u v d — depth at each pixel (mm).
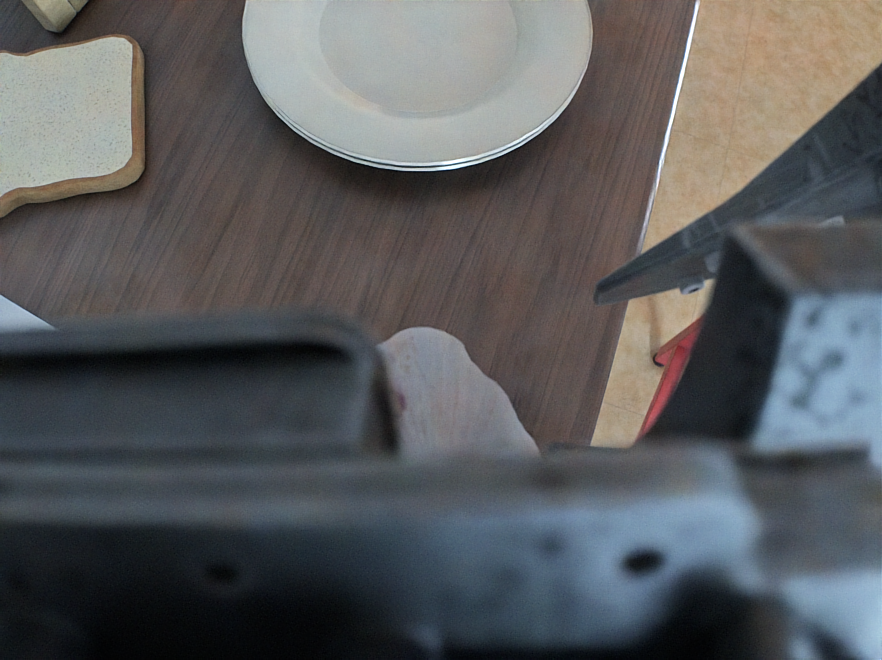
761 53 1408
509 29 382
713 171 1315
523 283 349
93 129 349
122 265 342
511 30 381
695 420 61
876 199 126
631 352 1201
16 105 352
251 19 361
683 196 1295
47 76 358
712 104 1361
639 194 367
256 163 362
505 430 140
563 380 336
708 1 1441
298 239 350
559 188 366
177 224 350
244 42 355
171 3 391
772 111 1365
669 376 1054
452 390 139
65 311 334
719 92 1370
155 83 374
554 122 377
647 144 376
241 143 365
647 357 1200
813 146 113
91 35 382
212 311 338
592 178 368
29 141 346
